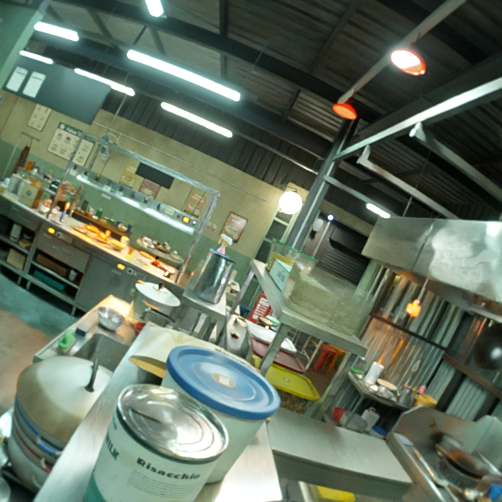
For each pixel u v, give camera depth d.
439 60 2.395
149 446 0.189
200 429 0.233
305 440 0.841
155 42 4.440
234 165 7.170
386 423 4.352
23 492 0.941
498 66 1.603
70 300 3.871
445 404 3.810
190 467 0.195
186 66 3.110
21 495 0.922
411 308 3.709
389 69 2.961
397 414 4.350
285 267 1.527
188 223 3.802
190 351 0.375
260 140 7.141
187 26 3.551
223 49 3.619
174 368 0.314
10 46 1.686
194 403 0.260
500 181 3.798
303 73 3.679
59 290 3.919
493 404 3.094
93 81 3.874
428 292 4.197
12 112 6.550
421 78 2.799
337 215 7.374
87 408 0.967
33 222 3.714
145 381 0.467
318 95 3.713
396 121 3.168
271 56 3.830
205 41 3.591
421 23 1.748
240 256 7.317
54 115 6.667
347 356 1.060
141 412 0.216
